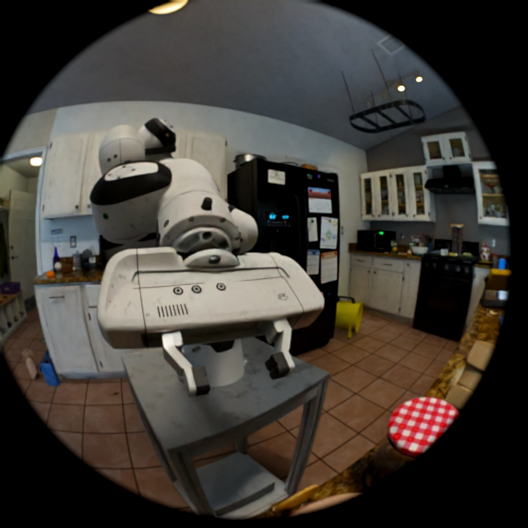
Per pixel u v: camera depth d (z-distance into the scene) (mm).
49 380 1207
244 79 1910
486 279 582
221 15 1044
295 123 2792
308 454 549
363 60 1500
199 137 1976
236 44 1410
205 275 207
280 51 1519
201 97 2116
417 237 2796
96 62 1168
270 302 201
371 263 3093
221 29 1207
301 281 233
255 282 214
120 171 255
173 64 1539
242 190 1975
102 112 1765
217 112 2340
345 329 2715
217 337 194
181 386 471
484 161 1604
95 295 1455
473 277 1691
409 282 2529
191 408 396
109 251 279
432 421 119
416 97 1869
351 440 981
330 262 2167
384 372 1655
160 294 174
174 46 1312
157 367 542
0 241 1941
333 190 2120
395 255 2676
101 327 141
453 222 2278
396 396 1287
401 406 159
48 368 1226
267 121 2633
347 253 3435
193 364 486
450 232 2340
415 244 2836
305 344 2129
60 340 1319
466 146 1663
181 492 568
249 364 584
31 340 1808
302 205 1961
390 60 1387
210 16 1040
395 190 2870
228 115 2403
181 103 2143
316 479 730
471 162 1669
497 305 512
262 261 238
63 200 1493
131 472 699
